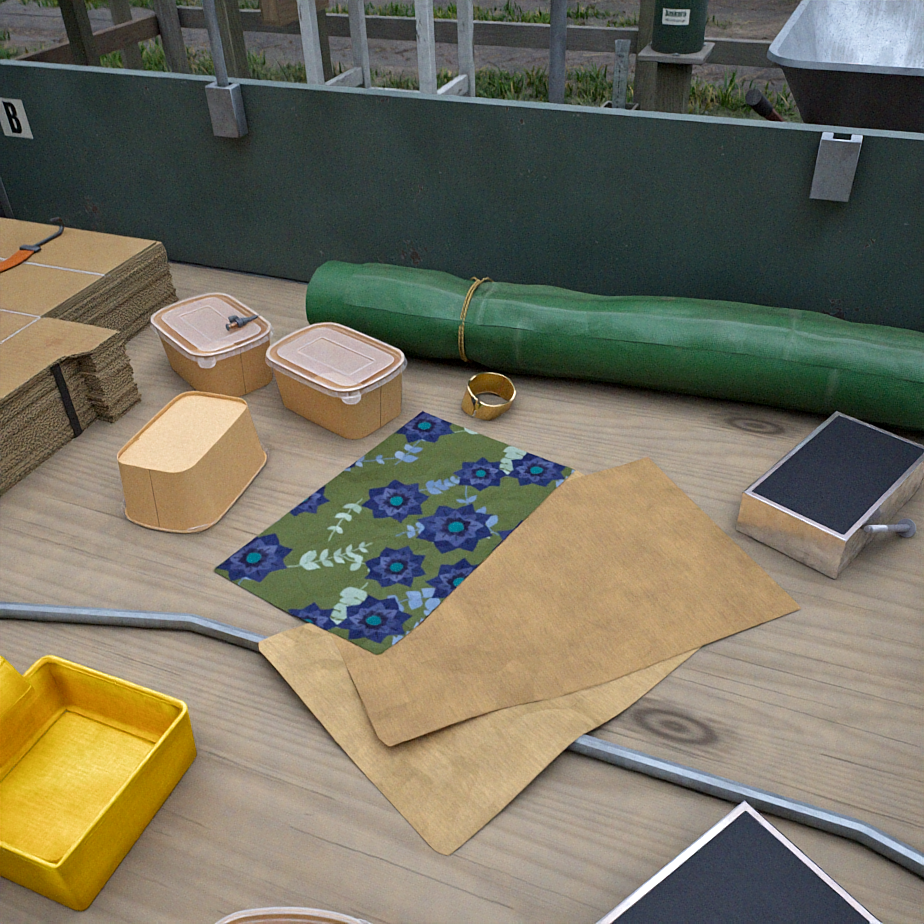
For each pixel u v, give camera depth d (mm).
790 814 689
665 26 2315
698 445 1086
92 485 1062
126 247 1342
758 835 632
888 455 973
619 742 758
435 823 701
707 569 914
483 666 817
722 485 1024
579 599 887
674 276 1225
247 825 708
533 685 797
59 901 659
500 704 770
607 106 2574
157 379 1249
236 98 1309
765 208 1128
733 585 895
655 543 948
